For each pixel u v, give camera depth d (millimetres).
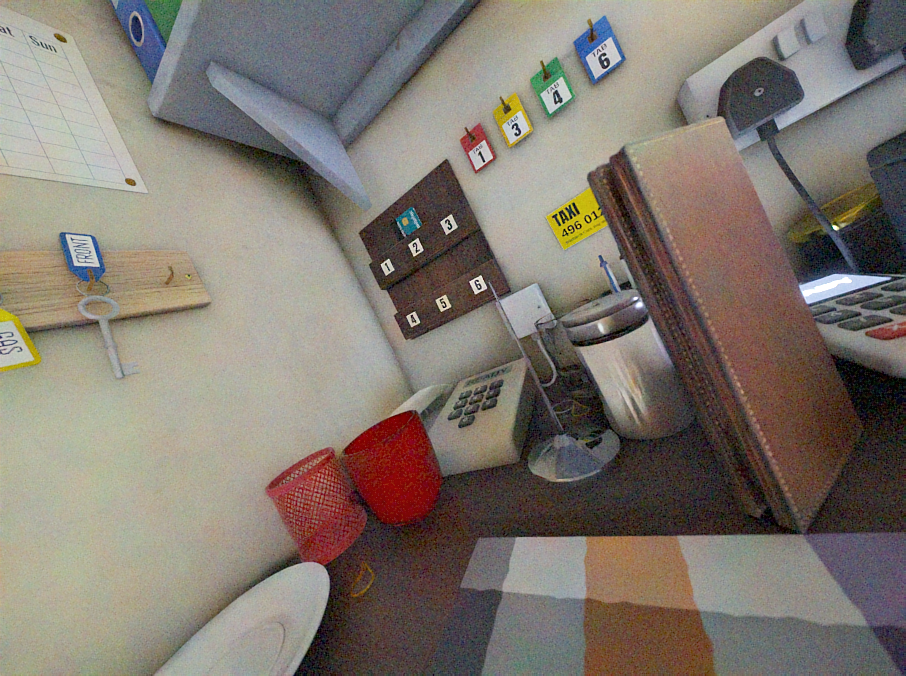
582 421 299
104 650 216
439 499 286
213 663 209
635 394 225
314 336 461
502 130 402
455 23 398
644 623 125
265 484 335
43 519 217
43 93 309
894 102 264
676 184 133
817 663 96
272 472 345
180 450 289
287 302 446
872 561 111
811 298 231
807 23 246
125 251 303
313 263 516
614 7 330
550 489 229
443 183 460
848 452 151
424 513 262
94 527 233
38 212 274
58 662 201
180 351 319
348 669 167
